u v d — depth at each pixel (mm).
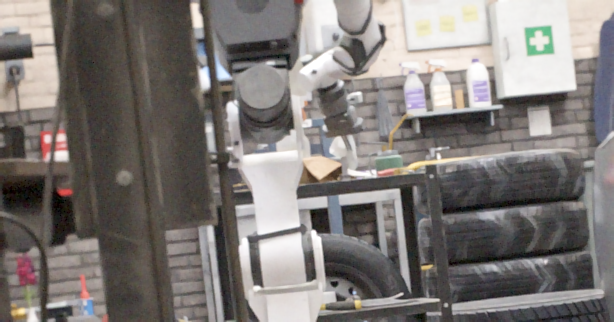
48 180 1876
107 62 1969
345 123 4781
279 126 4135
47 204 1867
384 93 8295
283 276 4189
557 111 8512
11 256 8023
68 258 8073
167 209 2031
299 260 4173
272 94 3997
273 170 4198
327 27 8000
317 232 8295
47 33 8029
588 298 5339
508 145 8467
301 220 7792
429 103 8385
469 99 8347
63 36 2003
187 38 2030
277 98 3995
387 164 4948
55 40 2001
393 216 8366
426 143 8387
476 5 8404
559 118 8512
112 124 1972
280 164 4200
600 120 8460
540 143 8496
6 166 2119
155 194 1967
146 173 1963
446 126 8404
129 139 1976
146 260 1983
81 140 2010
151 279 1985
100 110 1969
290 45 4164
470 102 8337
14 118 8010
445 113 8256
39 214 2332
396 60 8349
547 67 8344
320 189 4683
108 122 1971
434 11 8365
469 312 5318
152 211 1964
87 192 2013
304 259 4175
